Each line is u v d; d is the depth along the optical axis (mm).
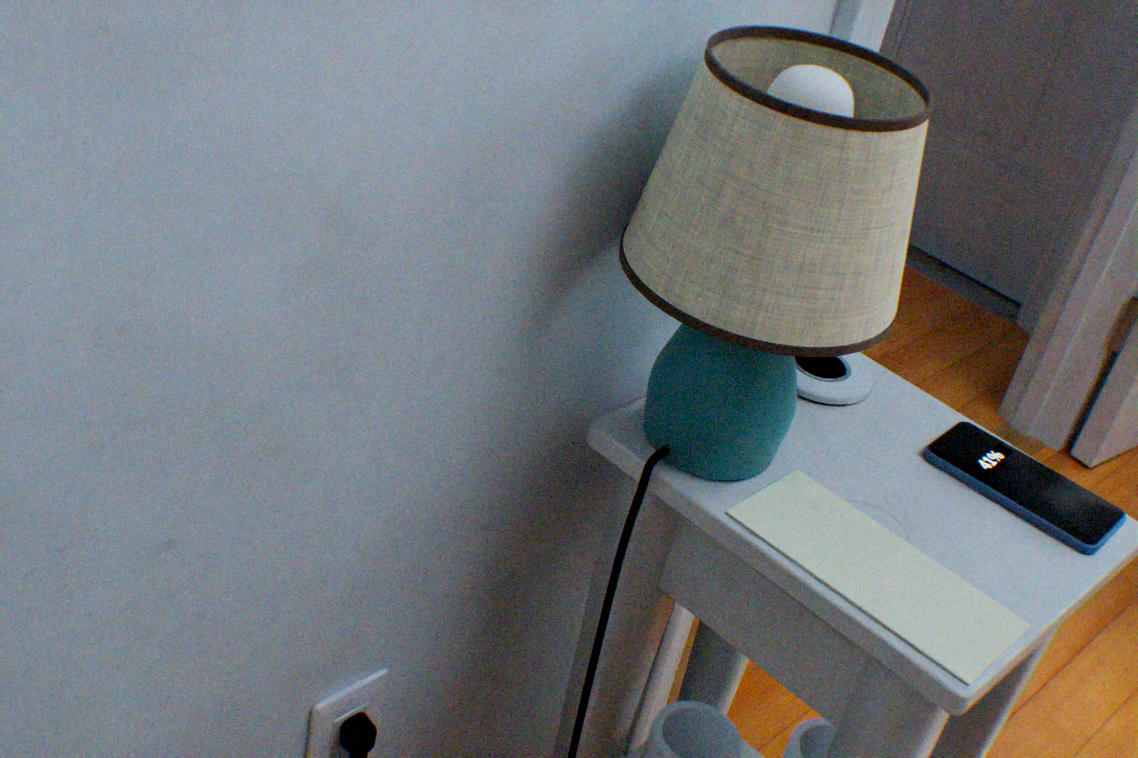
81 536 751
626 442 1009
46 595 755
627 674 1136
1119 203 2013
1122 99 2297
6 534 711
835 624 908
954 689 857
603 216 954
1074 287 2100
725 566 1021
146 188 662
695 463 979
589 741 1181
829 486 1011
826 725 1230
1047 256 2473
